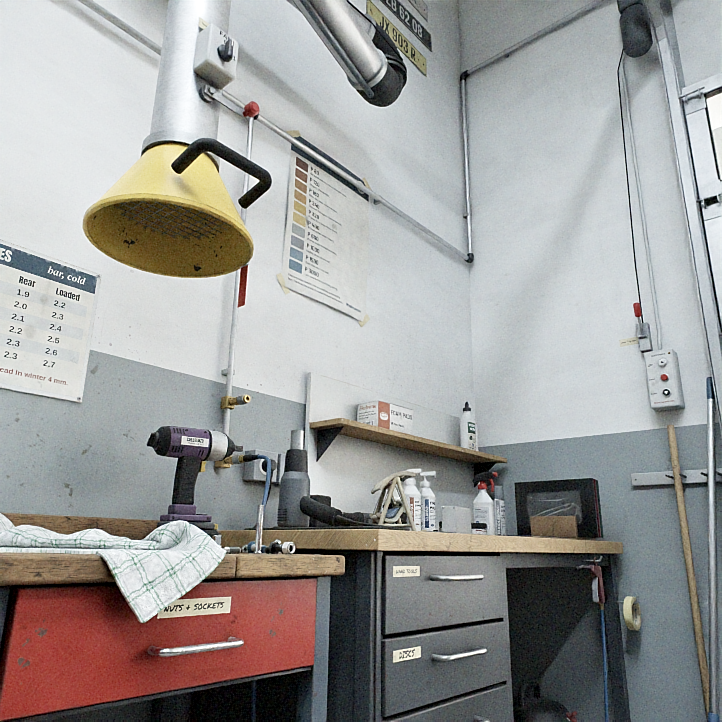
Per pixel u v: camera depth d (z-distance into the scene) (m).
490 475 2.288
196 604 0.927
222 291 1.762
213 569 0.927
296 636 1.062
